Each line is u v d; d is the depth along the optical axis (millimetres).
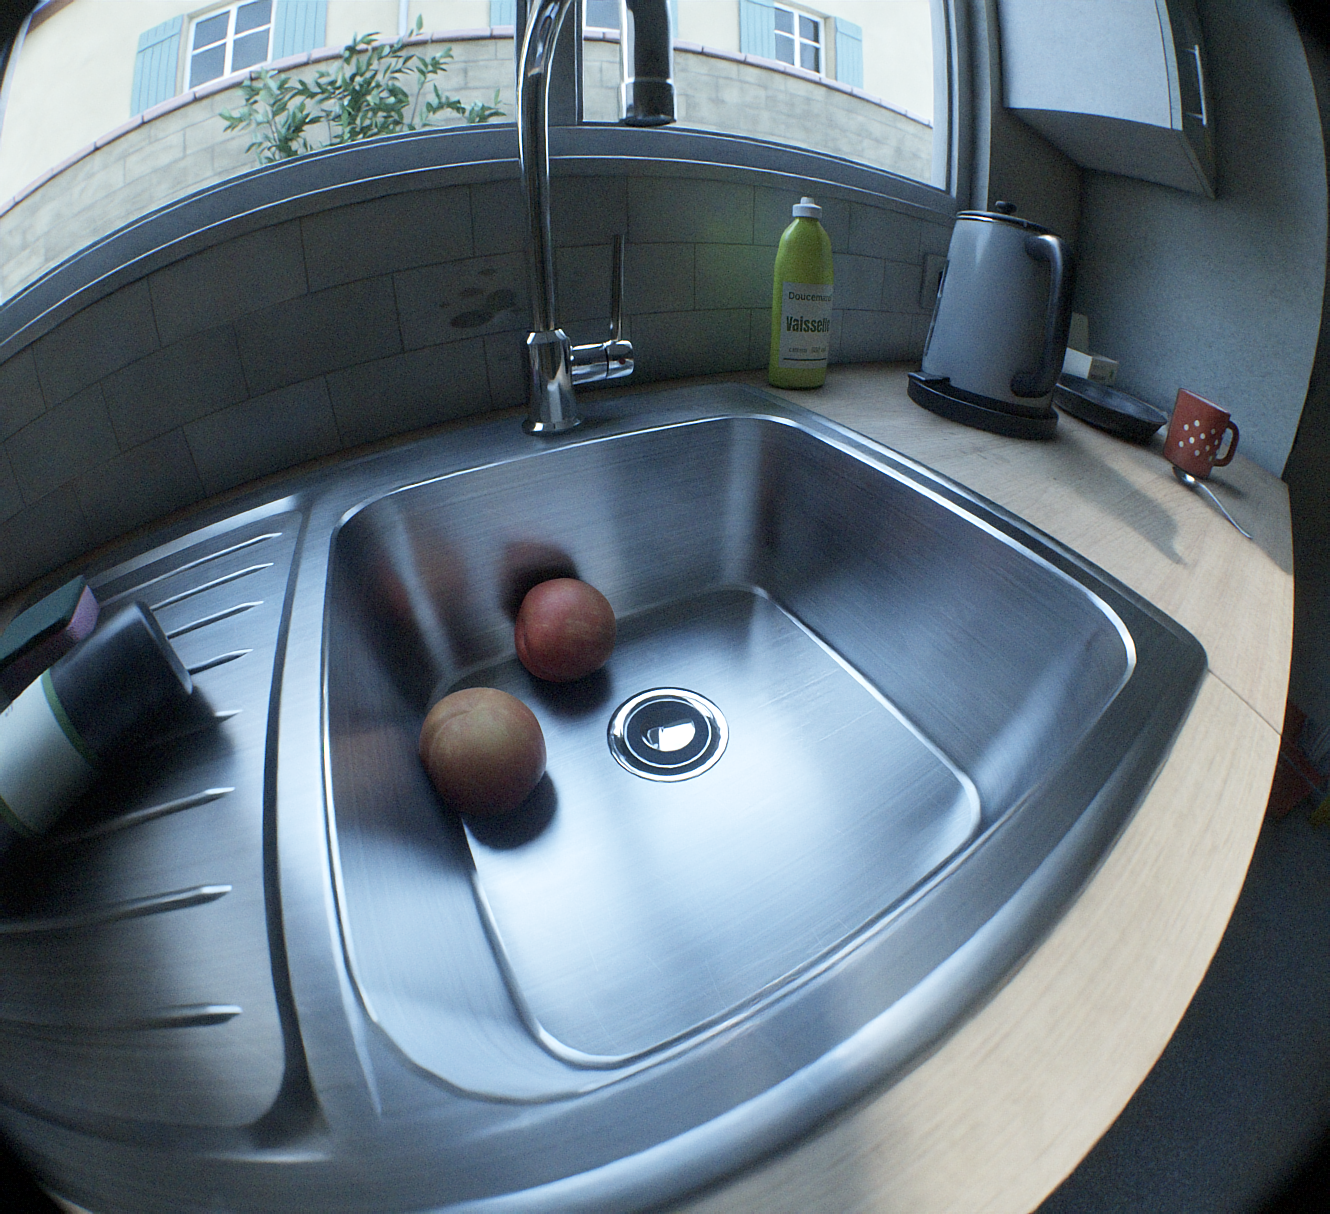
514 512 394
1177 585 242
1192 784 133
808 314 471
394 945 136
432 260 371
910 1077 83
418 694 387
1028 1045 81
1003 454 399
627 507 440
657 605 505
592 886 288
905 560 357
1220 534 305
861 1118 76
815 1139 73
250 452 373
